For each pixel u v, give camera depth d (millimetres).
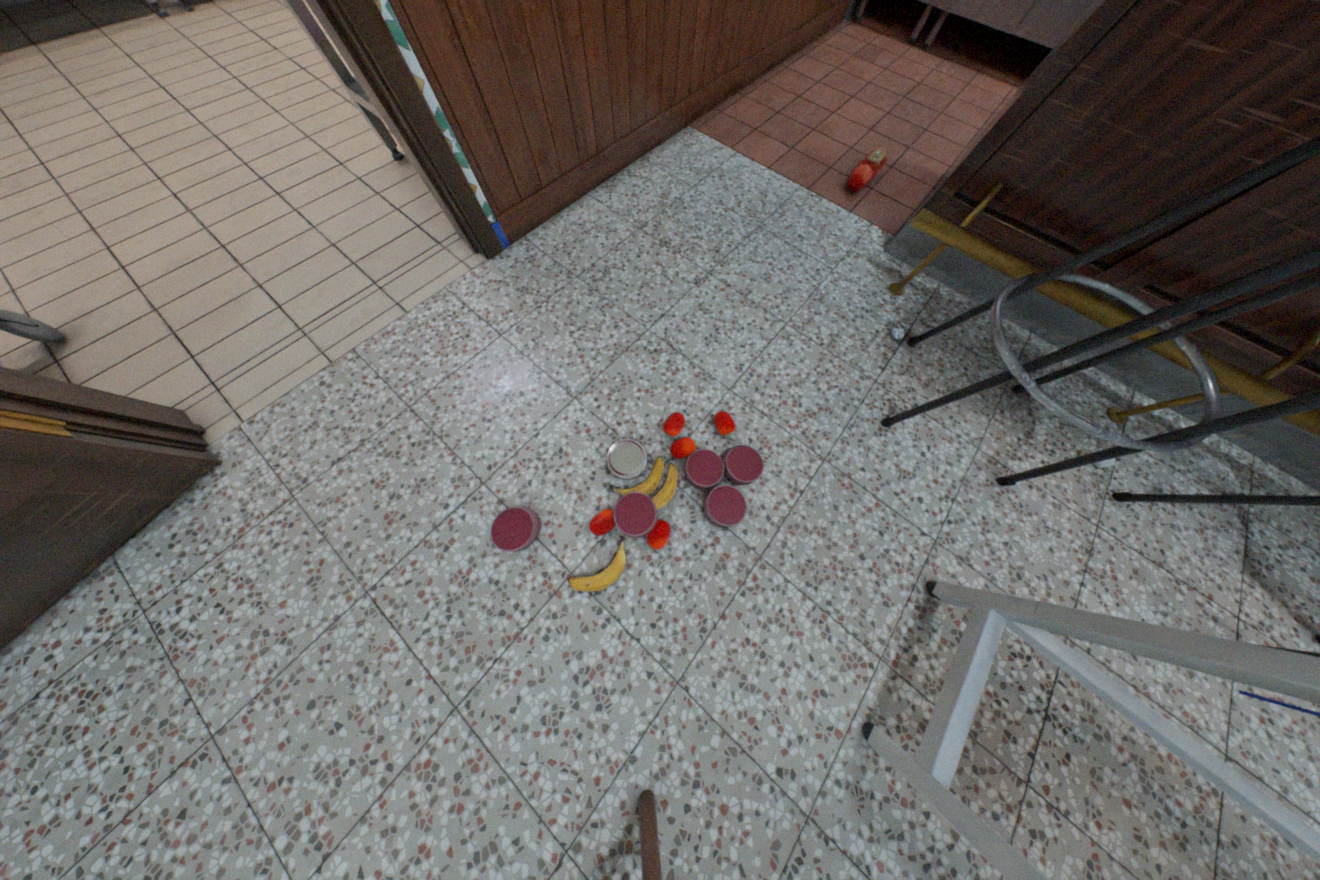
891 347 881
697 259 976
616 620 614
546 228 999
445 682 568
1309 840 434
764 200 1090
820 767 545
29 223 924
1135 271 710
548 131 845
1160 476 769
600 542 665
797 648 608
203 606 596
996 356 884
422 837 496
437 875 481
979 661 497
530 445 736
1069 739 573
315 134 1127
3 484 478
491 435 742
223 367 779
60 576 573
